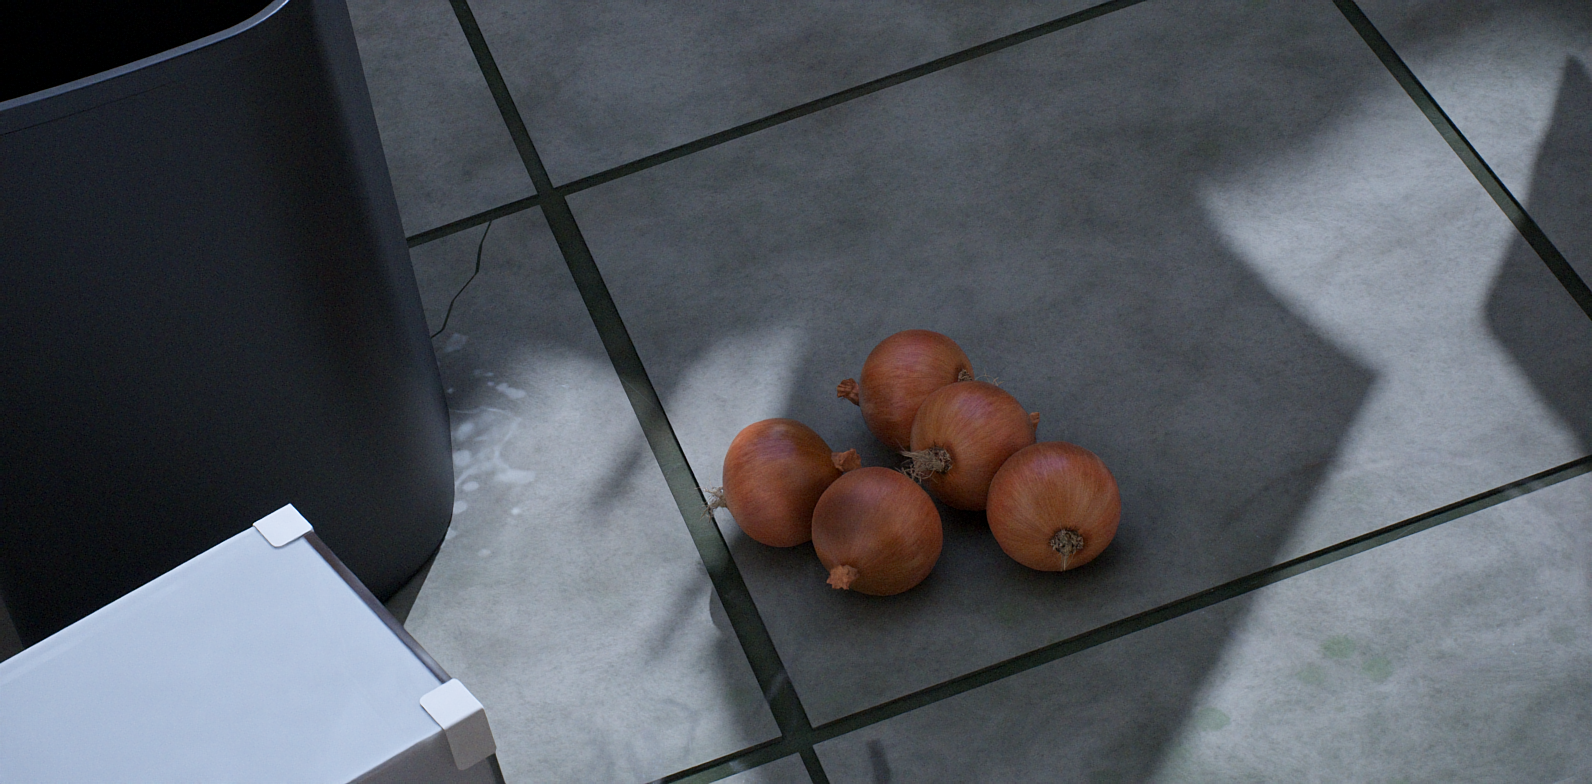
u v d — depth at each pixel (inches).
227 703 70.22
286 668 70.61
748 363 101.57
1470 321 97.07
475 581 97.19
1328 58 106.51
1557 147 101.58
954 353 96.27
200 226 89.47
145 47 100.39
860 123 108.60
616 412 101.11
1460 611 89.51
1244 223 101.82
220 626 71.86
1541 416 93.91
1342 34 107.21
